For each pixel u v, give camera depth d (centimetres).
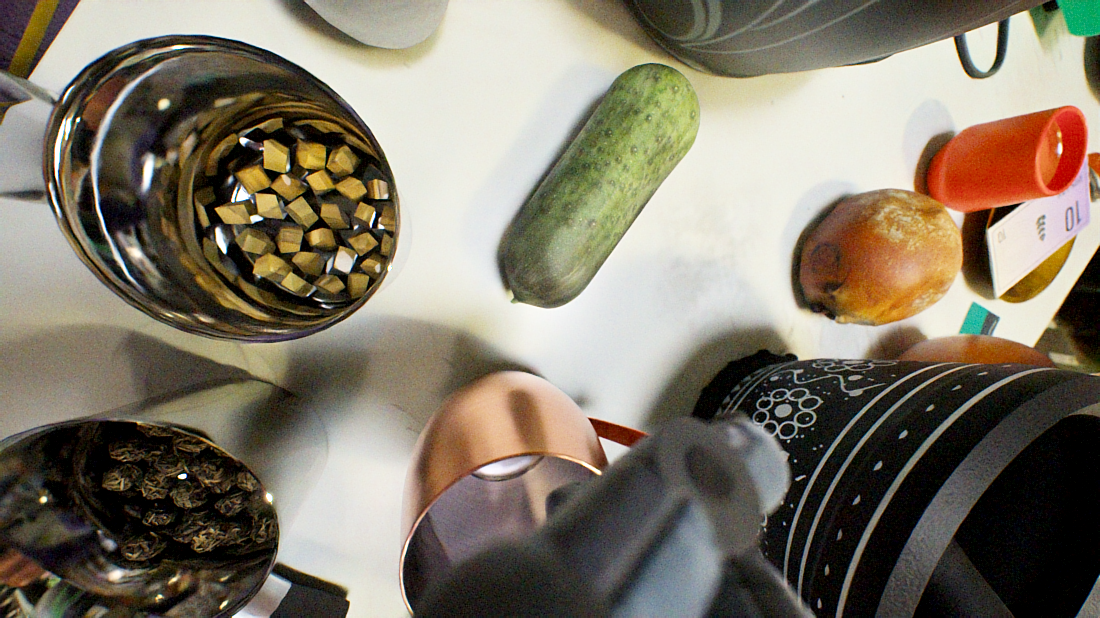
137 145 11.3
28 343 14.8
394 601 21.5
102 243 10.5
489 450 10.8
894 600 10.8
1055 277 32.0
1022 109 29.1
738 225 23.5
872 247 21.1
